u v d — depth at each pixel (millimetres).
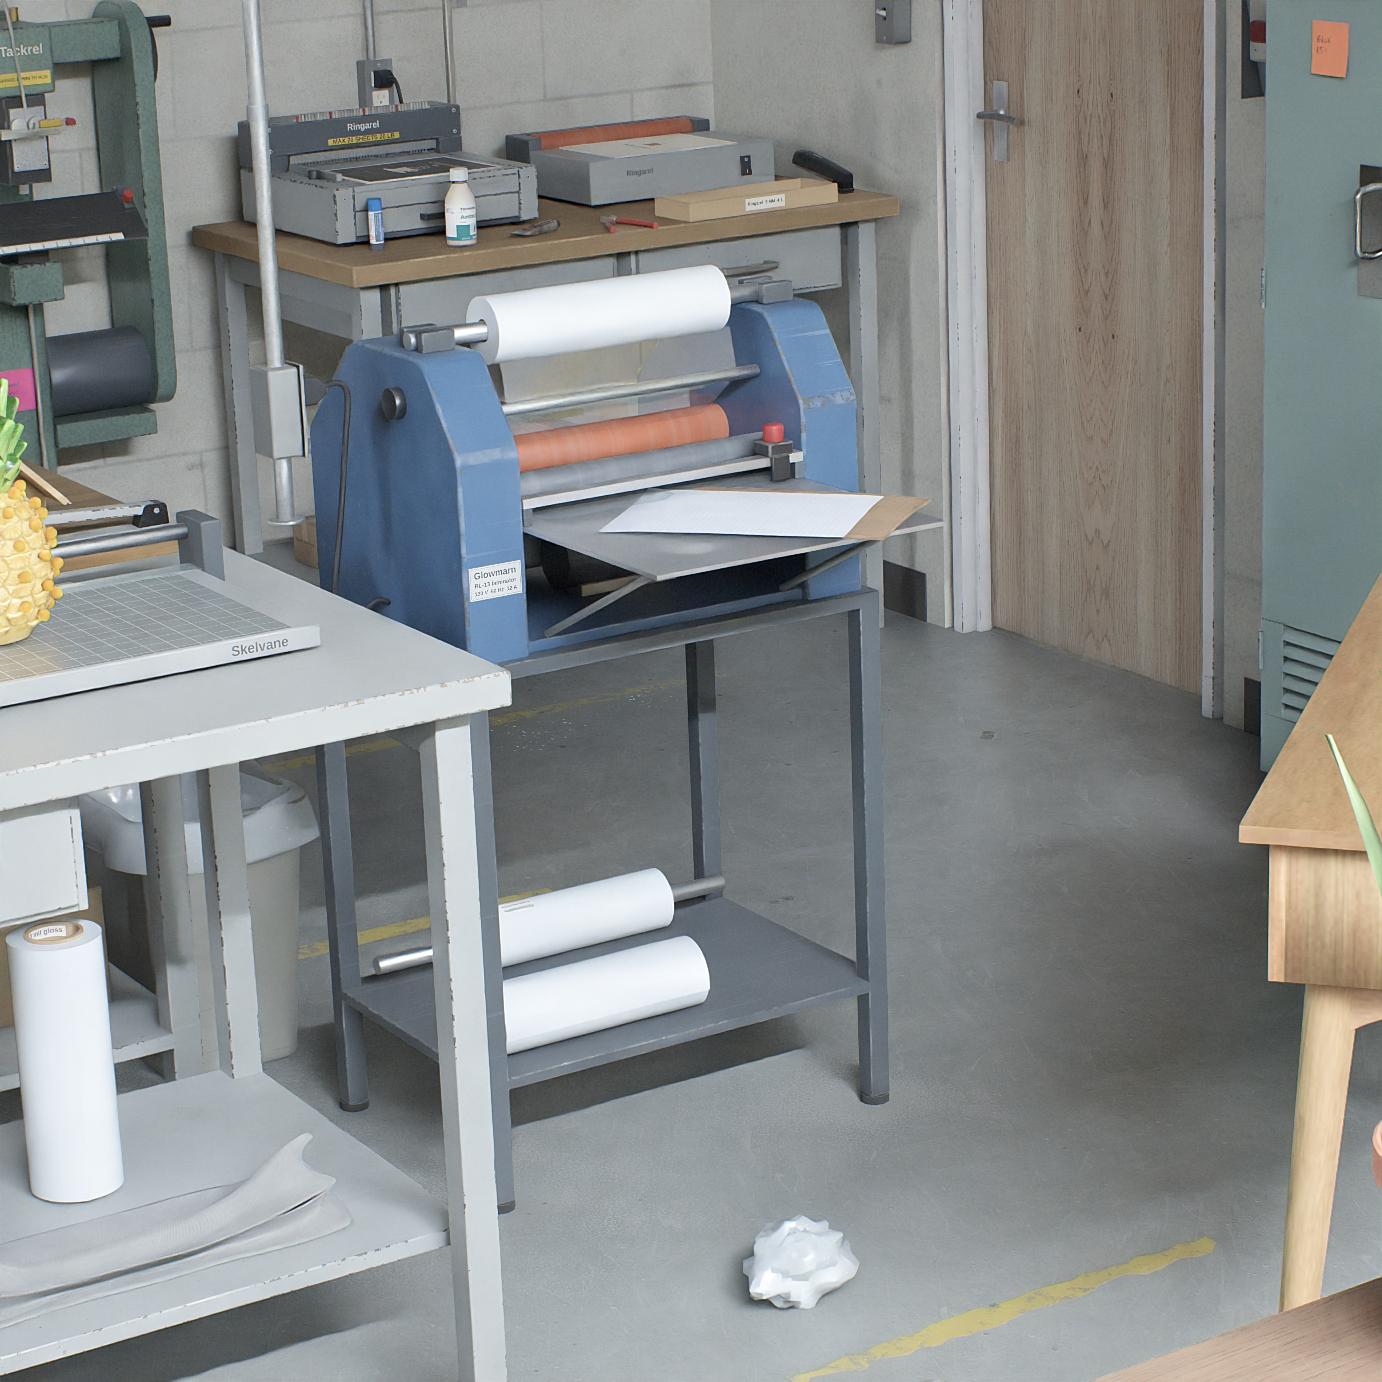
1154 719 6205
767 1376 3849
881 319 6851
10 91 6026
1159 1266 4076
